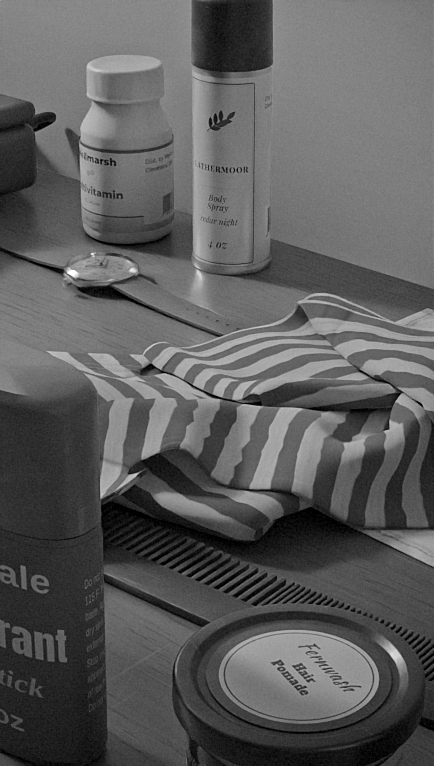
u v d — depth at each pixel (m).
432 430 0.629
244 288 0.824
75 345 0.763
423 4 0.807
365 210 0.878
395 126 0.845
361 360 0.682
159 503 0.595
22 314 0.801
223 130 0.812
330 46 0.862
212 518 0.582
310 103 0.885
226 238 0.835
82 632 0.450
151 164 0.870
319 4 0.858
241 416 0.638
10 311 0.805
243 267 0.841
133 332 0.776
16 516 0.438
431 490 0.614
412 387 0.637
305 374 0.700
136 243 0.887
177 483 0.600
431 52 0.813
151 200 0.878
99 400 0.658
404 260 0.868
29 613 0.449
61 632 0.448
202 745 0.410
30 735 0.467
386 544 0.584
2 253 0.883
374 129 0.856
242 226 0.832
